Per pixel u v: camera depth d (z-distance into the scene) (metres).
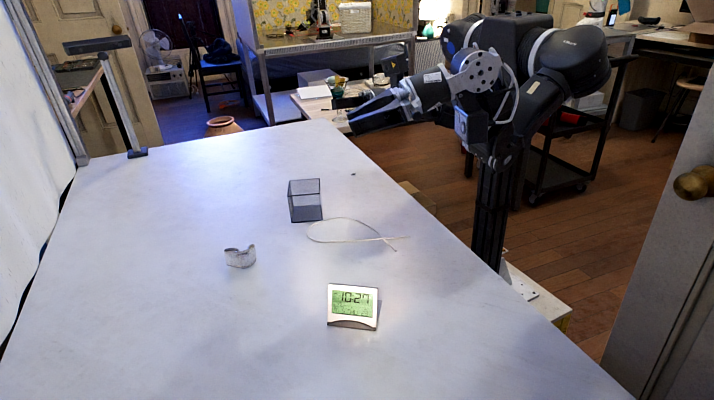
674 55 2.995
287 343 0.682
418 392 0.596
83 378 0.644
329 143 1.409
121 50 3.125
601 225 2.325
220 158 1.340
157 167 1.301
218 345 0.685
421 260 0.850
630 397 0.578
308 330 0.704
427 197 2.477
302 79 3.657
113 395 0.616
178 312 0.755
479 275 0.804
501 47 0.847
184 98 4.897
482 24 0.876
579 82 0.751
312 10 3.408
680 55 2.985
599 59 0.720
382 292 0.775
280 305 0.757
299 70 4.284
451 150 3.291
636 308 1.000
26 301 0.800
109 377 0.643
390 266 0.838
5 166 0.880
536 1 4.775
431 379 0.613
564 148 3.226
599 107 3.343
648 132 3.416
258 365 0.648
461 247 0.882
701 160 0.793
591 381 0.601
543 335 0.674
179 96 4.967
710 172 0.778
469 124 0.607
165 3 5.053
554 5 4.413
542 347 0.654
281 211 1.041
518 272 1.316
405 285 0.788
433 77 0.584
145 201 1.116
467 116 0.602
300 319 0.726
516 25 0.806
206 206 1.079
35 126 1.110
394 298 0.760
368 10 3.369
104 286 0.826
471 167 2.846
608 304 1.817
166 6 5.071
